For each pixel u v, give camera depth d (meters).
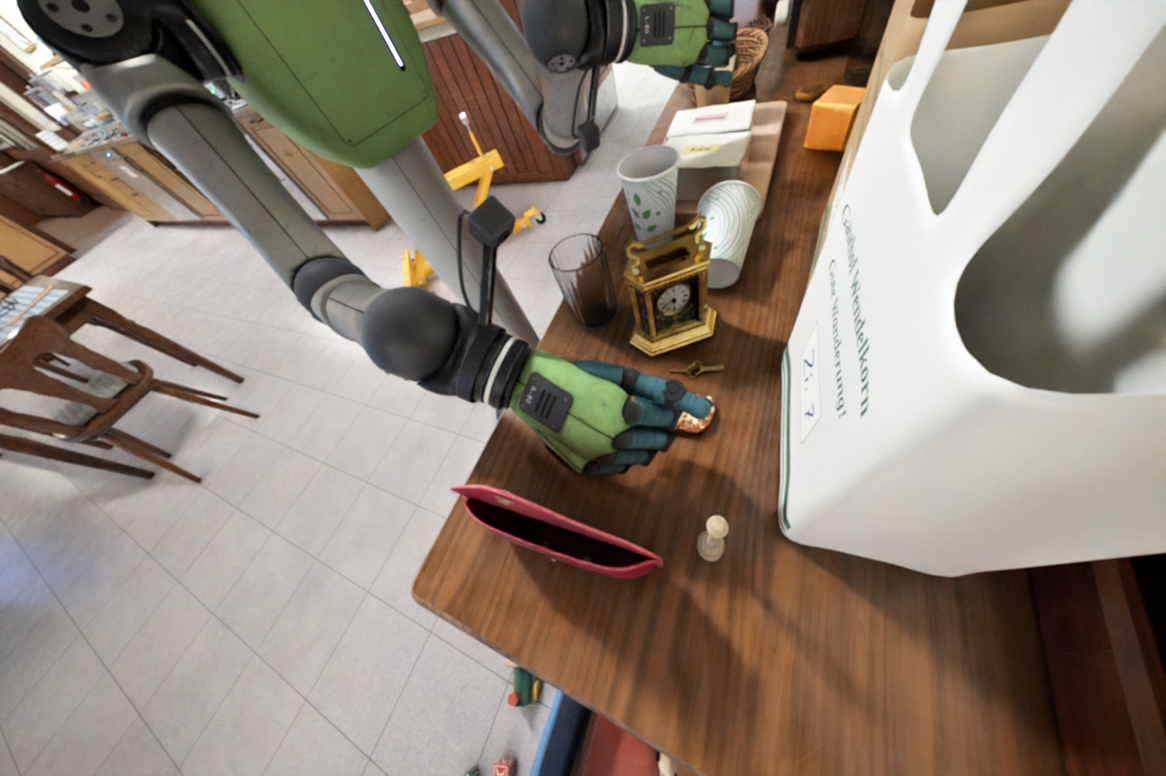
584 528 0.203
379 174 0.656
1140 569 0.215
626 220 0.562
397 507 1.432
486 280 0.246
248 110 2.205
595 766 0.764
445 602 0.320
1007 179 0.084
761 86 0.684
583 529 0.217
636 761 0.750
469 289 0.899
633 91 3.069
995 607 0.231
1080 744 0.184
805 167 0.520
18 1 0.352
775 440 0.323
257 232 0.432
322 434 1.767
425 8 2.268
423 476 1.481
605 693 0.258
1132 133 0.163
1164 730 0.159
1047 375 0.190
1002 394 0.085
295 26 0.461
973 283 0.248
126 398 1.547
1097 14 0.066
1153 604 0.206
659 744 0.236
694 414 0.242
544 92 0.476
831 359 0.203
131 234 4.726
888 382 0.128
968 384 0.090
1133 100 0.158
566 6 0.344
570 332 0.461
